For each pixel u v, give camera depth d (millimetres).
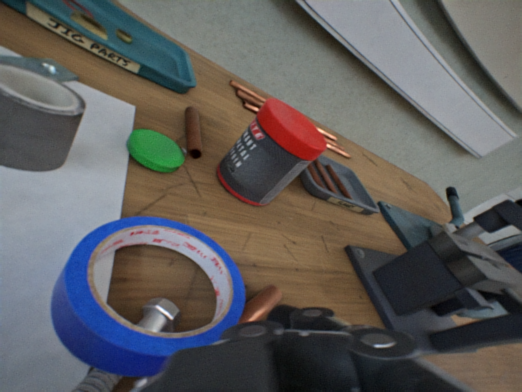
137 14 497
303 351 91
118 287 172
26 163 184
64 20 303
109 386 132
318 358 88
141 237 191
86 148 227
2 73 170
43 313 145
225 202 287
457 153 1034
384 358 81
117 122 270
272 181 284
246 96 520
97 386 129
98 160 226
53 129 172
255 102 533
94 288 138
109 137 251
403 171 997
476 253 306
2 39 266
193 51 543
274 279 254
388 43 602
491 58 719
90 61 317
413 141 923
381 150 918
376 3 540
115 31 383
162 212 230
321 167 489
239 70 605
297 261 291
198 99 413
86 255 148
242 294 184
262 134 263
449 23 654
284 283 258
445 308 366
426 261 303
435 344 316
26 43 279
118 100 295
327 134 685
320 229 365
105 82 307
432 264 299
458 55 720
